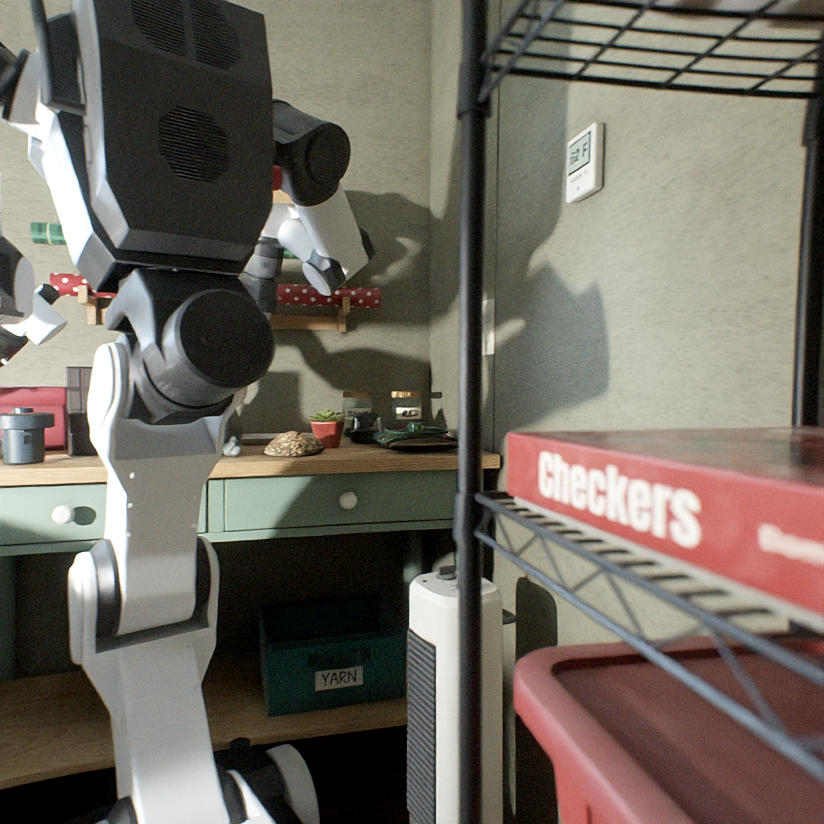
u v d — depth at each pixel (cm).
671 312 78.2
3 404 134.0
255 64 82.8
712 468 27.5
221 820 89.5
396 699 142.7
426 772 103.6
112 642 99.8
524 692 43.2
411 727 107.4
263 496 121.8
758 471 26.4
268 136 83.7
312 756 160.5
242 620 174.8
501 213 129.9
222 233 81.4
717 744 38.1
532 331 115.7
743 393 67.2
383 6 175.6
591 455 35.8
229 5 82.2
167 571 97.5
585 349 97.7
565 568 104.8
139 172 75.5
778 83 63.5
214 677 153.8
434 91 175.8
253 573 174.8
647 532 31.4
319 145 99.3
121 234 77.5
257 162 83.2
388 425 181.3
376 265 178.4
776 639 23.0
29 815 144.0
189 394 75.9
